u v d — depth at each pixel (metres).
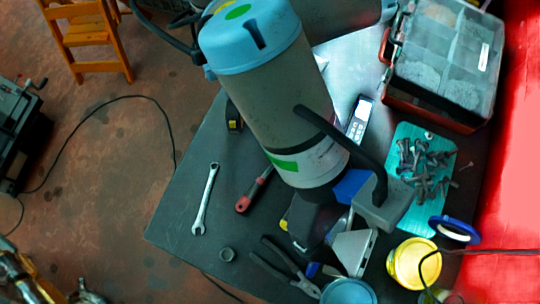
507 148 0.658
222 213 0.718
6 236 1.522
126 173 1.644
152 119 1.745
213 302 1.421
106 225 1.550
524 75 0.673
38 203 1.591
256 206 0.722
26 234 1.528
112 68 1.723
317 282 0.662
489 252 0.331
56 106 1.799
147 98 1.784
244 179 0.743
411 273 0.587
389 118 0.785
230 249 0.655
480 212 0.678
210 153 0.766
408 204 0.227
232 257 0.649
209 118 0.797
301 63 0.194
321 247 0.307
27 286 1.143
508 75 0.764
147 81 1.828
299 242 0.301
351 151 0.199
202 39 0.187
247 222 0.710
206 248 0.692
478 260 0.598
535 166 0.524
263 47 0.180
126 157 1.674
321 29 0.275
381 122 0.782
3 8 2.167
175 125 1.728
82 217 1.565
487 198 0.671
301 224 0.289
